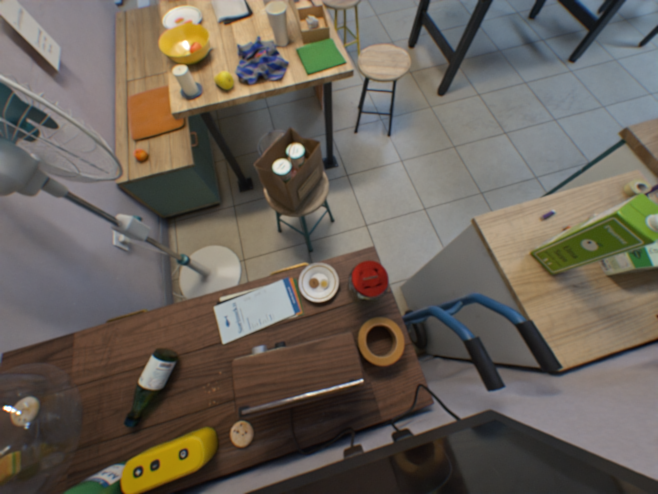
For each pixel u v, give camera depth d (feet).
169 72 3.835
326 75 3.694
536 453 0.700
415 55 7.331
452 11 7.954
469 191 5.745
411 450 0.925
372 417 1.943
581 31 7.431
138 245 4.454
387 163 6.084
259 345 2.150
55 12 4.192
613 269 2.023
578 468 0.602
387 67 5.067
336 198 5.805
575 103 6.511
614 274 2.060
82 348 2.192
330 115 4.799
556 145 6.089
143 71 5.320
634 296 2.022
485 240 2.238
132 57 5.486
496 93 6.722
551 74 6.887
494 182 5.803
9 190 1.953
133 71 5.331
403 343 1.969
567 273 2.103
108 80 5.113
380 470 0.857
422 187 5.823
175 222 5.743
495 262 2.192
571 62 7.010
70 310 3.049
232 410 1.992
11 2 3.244
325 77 3.704
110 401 2.044
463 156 6.075
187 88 3.519
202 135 5.704
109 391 2.070
